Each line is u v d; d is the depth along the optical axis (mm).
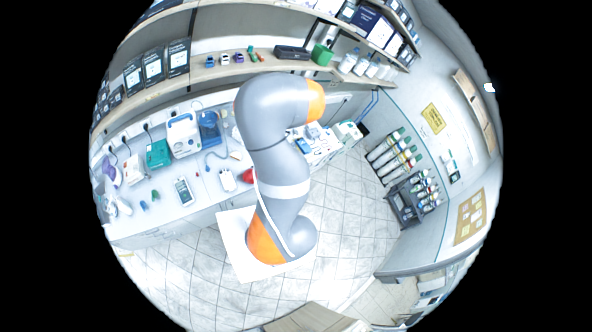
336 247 1668
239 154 870
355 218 1977
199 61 529
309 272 1400
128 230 326
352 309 1148
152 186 567
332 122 2570
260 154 328
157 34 270
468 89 731
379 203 2269
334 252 1624
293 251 399
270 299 1075
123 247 330
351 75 1142
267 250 378
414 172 2098
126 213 344
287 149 347
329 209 1923
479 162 889
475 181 968
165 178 632
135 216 413
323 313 785
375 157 2551
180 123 625
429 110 1599
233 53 639
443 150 1550
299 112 327
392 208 2322
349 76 1107
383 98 2209
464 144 1165
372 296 1315
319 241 1652
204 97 781
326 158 1730
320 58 812
